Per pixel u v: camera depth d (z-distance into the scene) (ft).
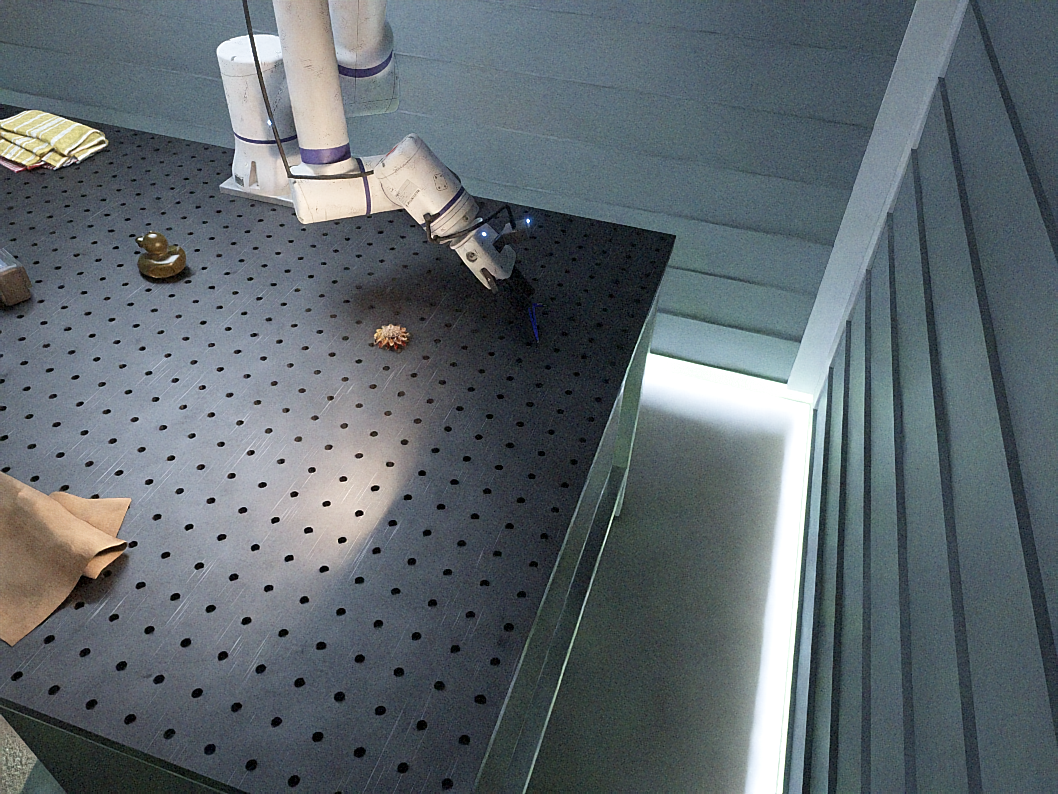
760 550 7.322
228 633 3.181
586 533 7.392
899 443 4.789
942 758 3.044
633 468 8.032
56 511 3.405
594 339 4.707
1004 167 4.045
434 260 5.282
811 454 7.990
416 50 7.735
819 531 6.506
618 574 7.064
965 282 4.220
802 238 7.711
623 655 6.473
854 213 7.354
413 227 5.589
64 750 5.740
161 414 4.097
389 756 2.843
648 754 5.879
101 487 3.720
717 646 6.567
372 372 4.408
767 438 8.431
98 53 8.928
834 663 4.973
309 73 4.236
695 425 8.538
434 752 2.860
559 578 7.008
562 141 7.823
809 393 8.759
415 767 2.818
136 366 4.370
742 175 7.474
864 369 6.336
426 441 4.025
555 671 5.552
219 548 3.487
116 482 3.746
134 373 4.326
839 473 6.325
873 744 3.945
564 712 6.095
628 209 8.061
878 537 4.768
